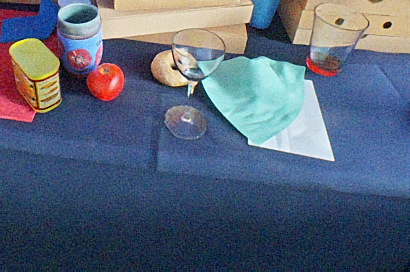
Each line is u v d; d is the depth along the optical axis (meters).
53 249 0.725
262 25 0.796
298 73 0.671
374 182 0.479
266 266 0.616
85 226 0.654
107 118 0.583
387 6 0.678
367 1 0.679
